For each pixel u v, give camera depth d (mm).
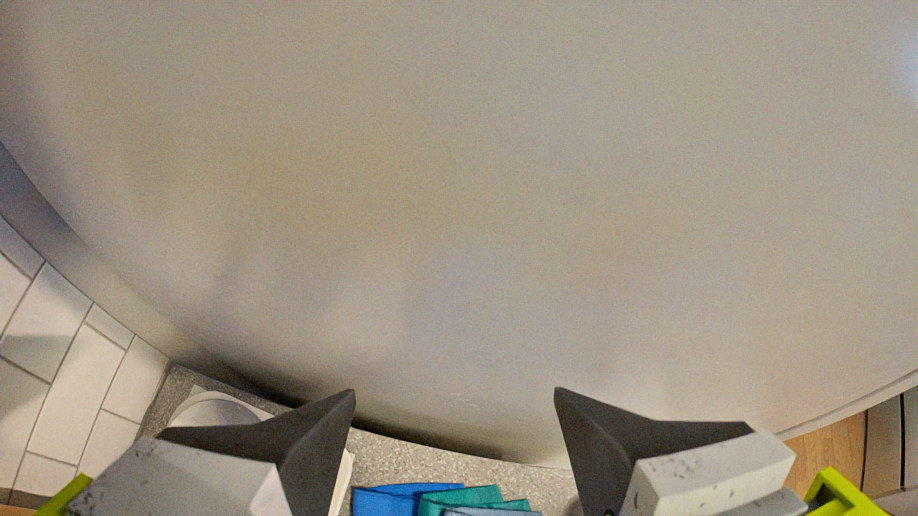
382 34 67
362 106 83
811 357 130
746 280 100
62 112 97
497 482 331
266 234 140
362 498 307
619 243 102
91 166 126
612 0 52
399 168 97
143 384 343
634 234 98
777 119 57
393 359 232
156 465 53
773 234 82
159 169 118
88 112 96
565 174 87
